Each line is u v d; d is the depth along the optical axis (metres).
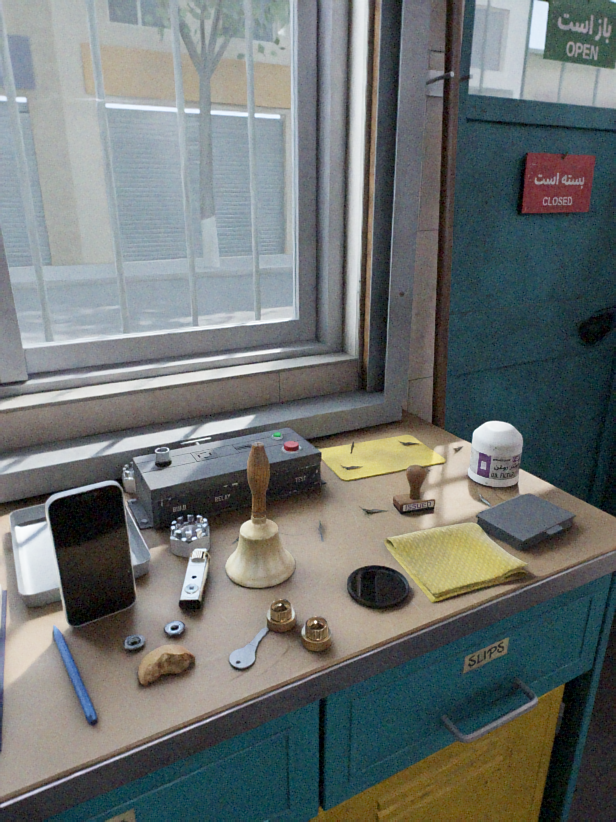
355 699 0.607
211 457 0.834
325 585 0.660
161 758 0.484
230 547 0.730
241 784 0.566
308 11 0.995
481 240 1.415
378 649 0.573
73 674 0.527
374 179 1.005
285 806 0.608
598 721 1.610
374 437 1.062
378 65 0.945
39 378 0.953
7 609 0.621
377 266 1.061
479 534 0.739
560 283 1.593
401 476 0.915
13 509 0.817
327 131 1.039
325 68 1.011
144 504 0.802
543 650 0.758
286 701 0.533
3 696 0.513
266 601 0.634
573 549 0.728
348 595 0.644
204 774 0.539
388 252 1.063
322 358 1.133
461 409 1.563
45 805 0.444
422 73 0.919
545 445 1.783
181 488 0.762
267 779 0.582
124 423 0.959
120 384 0.976
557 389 1.727
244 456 0.837
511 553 0.719
